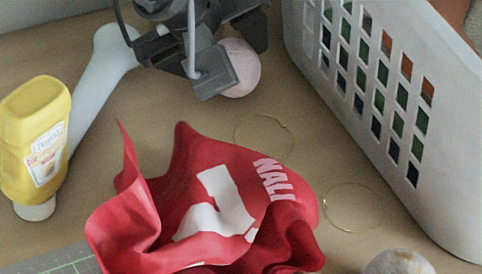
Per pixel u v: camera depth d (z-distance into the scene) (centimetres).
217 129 115.2
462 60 83.8
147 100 118.1
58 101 97.1
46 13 126.1
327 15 119.2
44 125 97.0
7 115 95.8
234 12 108.4
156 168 111.5
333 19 107.5
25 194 102.2
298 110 117.2
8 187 102.4
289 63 122.3
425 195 102.4
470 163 92.2
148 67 114.2
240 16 109.1
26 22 125.9
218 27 108.7
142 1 99.8
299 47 118.6
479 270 102.8
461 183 95.1
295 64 121.8
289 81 120.3
